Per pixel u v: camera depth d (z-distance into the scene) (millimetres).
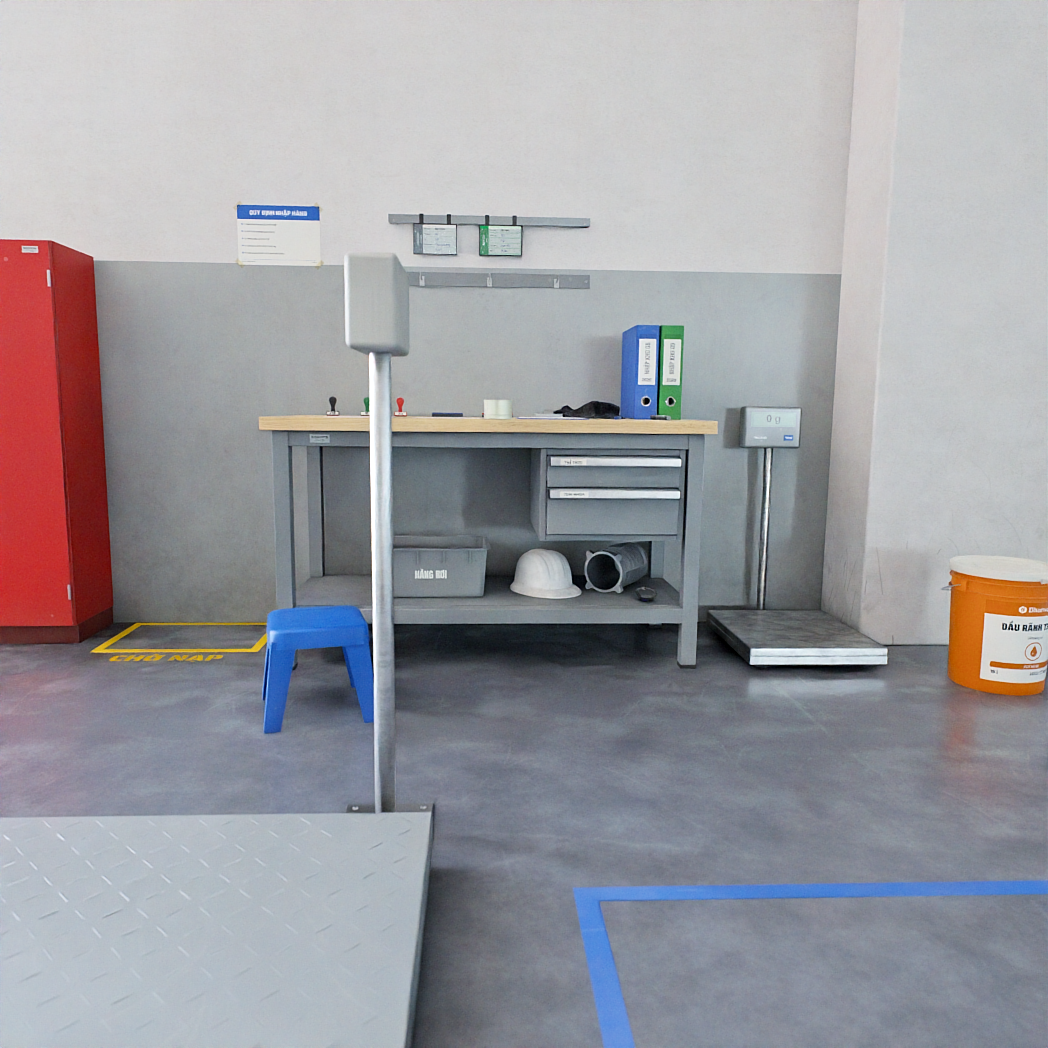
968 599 2530
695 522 2648
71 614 2872
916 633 3006
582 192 3079
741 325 3173
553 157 3058
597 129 3051
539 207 3080
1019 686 2484
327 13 2956
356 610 2368
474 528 3233
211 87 2972
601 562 3025
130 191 3007
